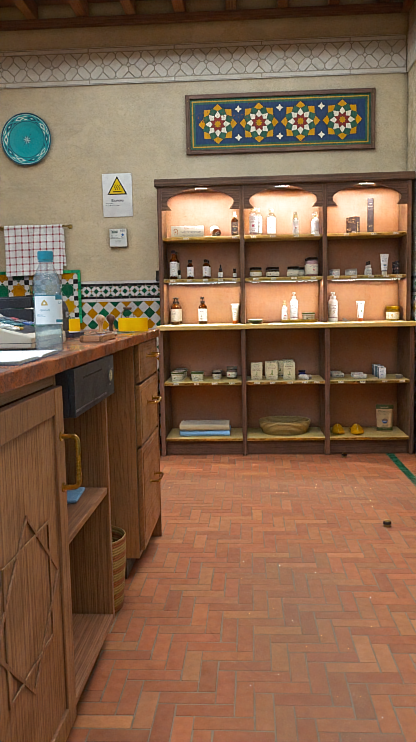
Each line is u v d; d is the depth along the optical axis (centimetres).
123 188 451.5
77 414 143.1
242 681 173.2
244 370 423.3
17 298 180.8
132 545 237.6
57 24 438.0
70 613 140.1
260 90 439.9
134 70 442.1
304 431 436.7
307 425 436.3
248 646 190.6
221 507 321.4
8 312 181.5
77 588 191.9
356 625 201.6
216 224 449.5
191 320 457.5
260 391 460.0
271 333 455.3
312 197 443.9
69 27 441.0
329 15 430.7
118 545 209.6
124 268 457.9
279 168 444.6
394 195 440.7
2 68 447.7
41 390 137.0
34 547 119.6
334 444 429.1
